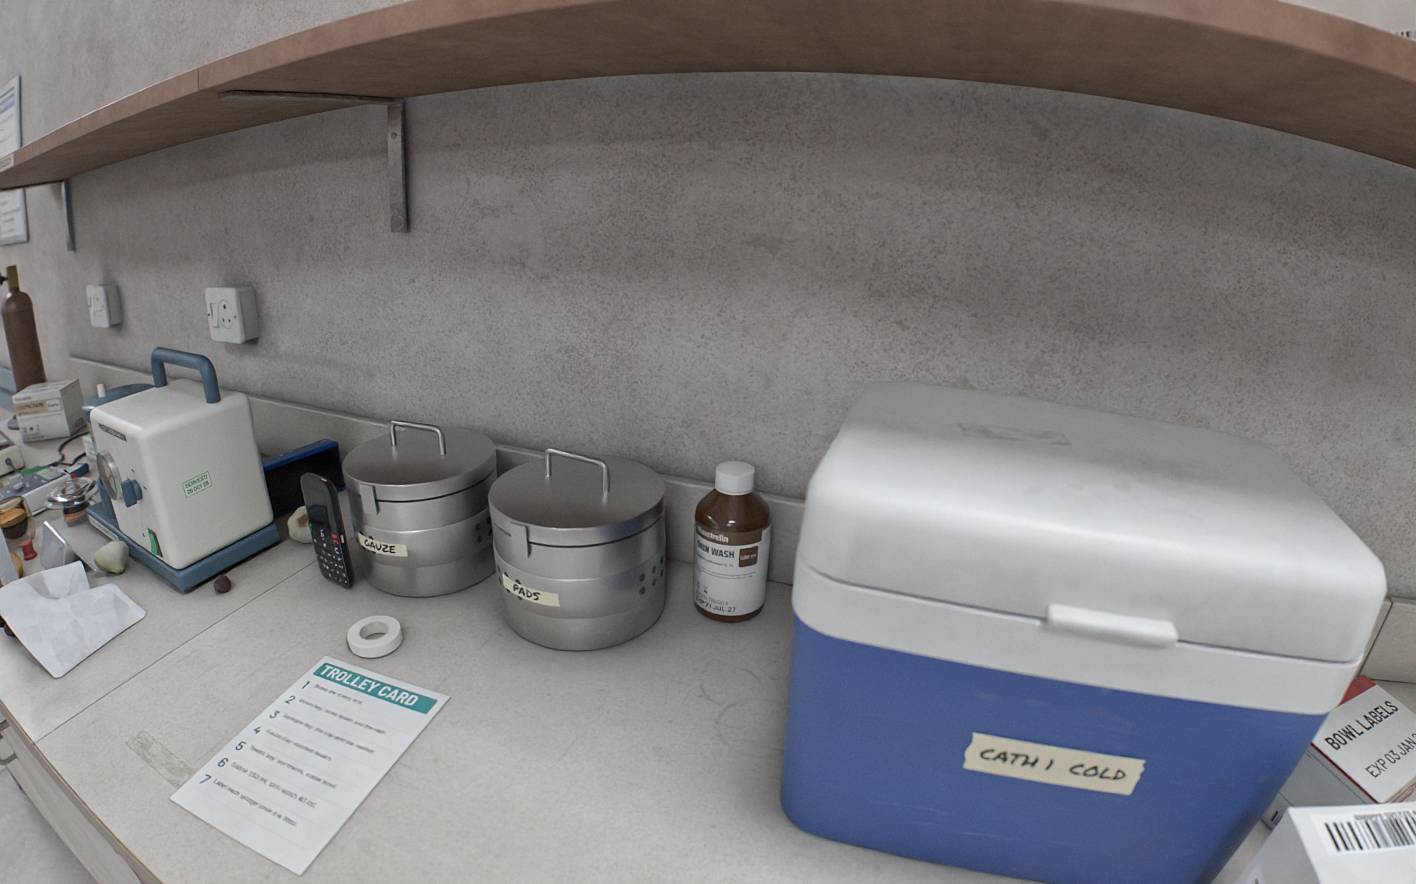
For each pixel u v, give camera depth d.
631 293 0.729
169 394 0.682
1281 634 0.288
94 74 0.947
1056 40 0.356
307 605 0.661
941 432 0.442
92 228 1.083
